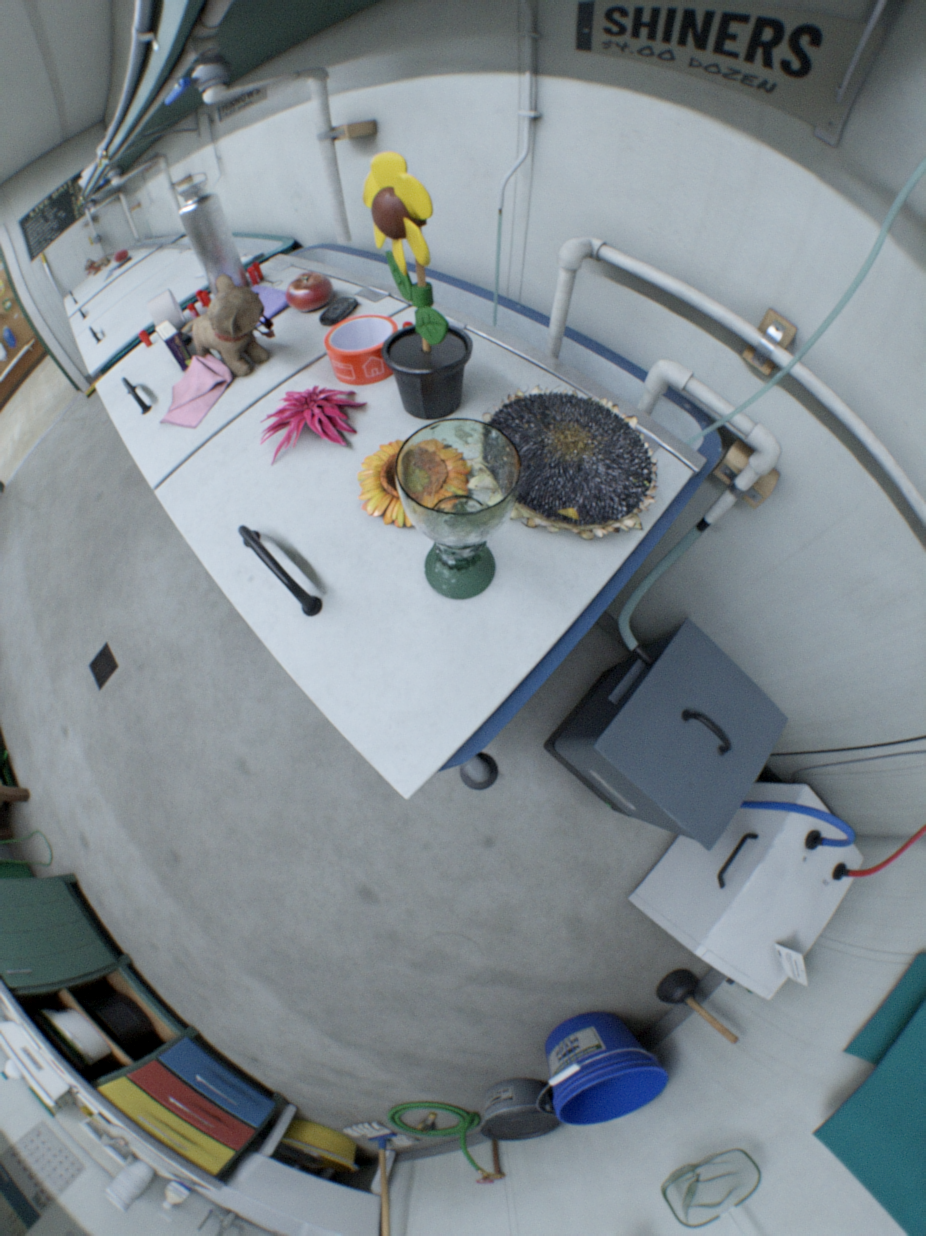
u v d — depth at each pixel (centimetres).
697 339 38.2
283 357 47.8
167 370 49.6
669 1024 73.6
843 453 32.4
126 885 93.4
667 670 65.5
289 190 52.7
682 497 41.0
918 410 18.1
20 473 157.8
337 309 49.1
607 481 35.3
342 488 40.0
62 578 129.9
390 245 57.2
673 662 65.9
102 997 56.3
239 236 74.7
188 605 124.1
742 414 36.0
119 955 82.5
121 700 113.9
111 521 137.2
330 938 92.6
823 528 42.1
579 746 74.7
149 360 51.6
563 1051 67.9
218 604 123.9
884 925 34.3
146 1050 56.4
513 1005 85.2
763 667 72.6
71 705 112.9
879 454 25.5
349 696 33.6
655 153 18.1
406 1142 55.1
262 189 54.6
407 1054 78.8
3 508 149.7
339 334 43.1
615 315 44.0
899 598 35.4
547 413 38.5
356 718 33.1
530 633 35.1
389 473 38.8
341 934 93.1
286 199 56.0
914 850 42.2
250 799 105.1
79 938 66.6
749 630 69.4
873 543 35.6
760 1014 49.3
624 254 33.0
